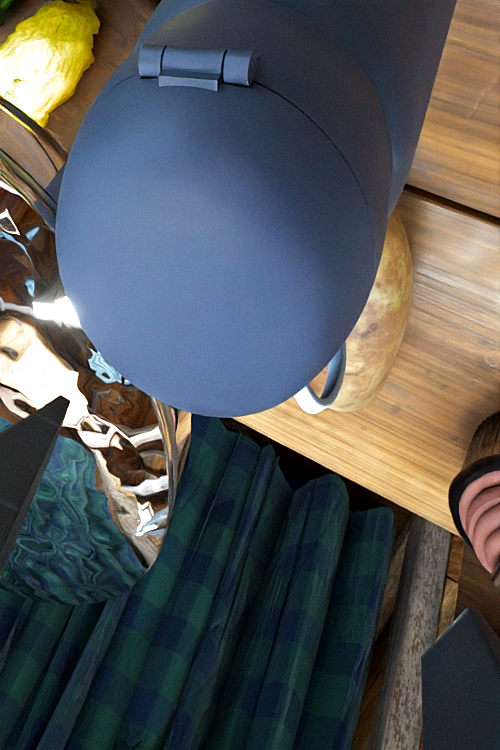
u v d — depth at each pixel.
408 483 0.423
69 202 0.156
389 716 1.136
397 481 0.426
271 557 1.356
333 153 0.137
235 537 1.312
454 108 0.311
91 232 0.153
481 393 0.370
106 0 0.296
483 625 0.093
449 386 0.378
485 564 0.353
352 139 0.141
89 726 1.129
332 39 0.153
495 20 0.288
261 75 0.140
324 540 1.285
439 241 0.343
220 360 0.151
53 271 0.218
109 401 0.230
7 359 0.235
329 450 0.441
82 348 0.224
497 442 0.353
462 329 0.359
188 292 0.146
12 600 1.271
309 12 0.156
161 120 0.140
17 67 0.251
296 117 0.137
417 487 0.421
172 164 0.137
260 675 1.189
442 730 0.094
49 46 0.263
